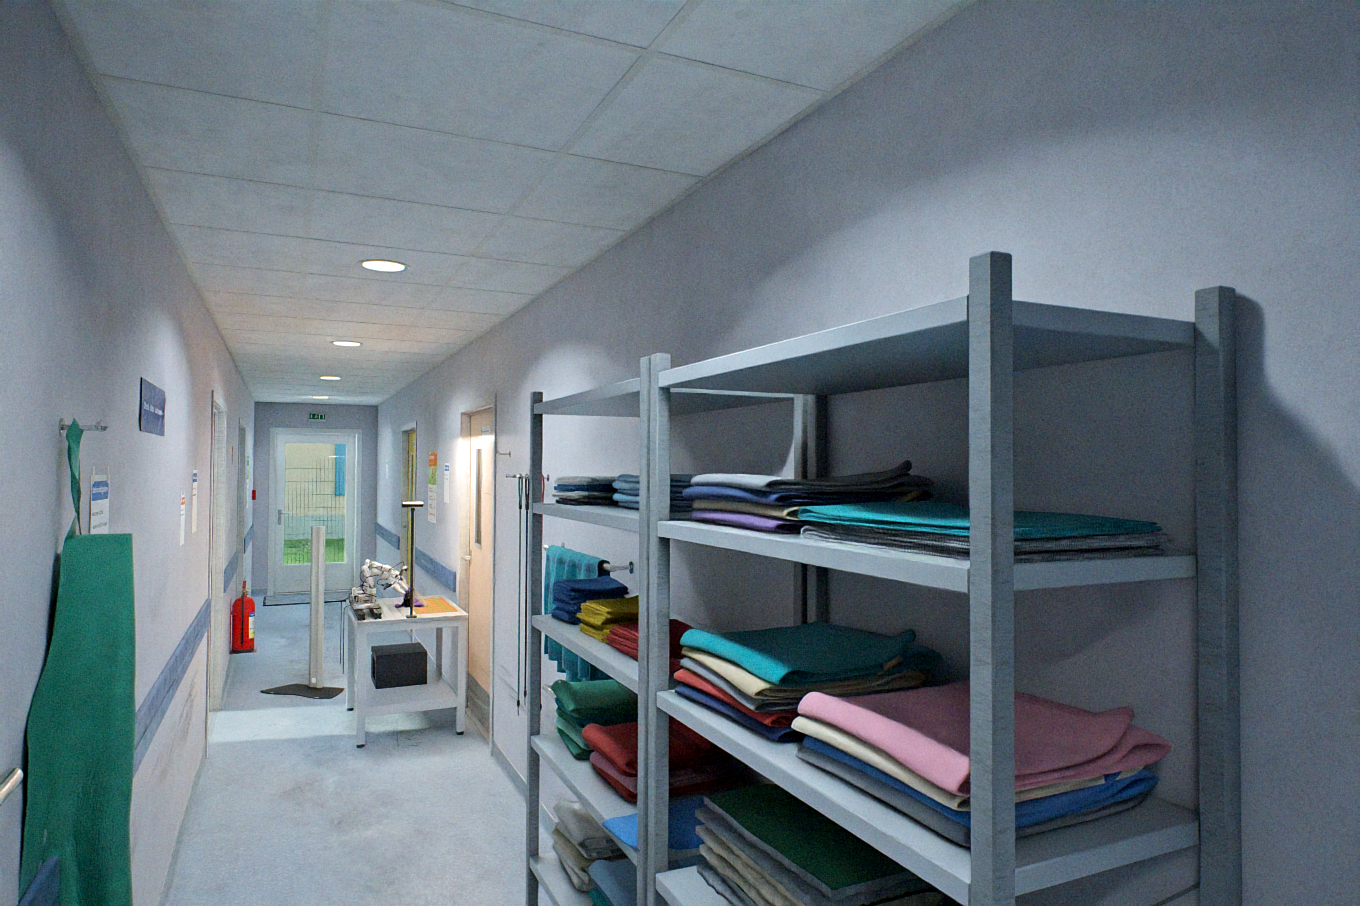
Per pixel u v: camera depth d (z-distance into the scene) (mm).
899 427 1652
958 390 1508
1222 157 1086
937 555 1022
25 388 1404
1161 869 1147
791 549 1230
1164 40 1161
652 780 1675
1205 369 1062
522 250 3208
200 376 4164
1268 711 1025
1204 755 1056
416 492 7824
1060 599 1303
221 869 3449
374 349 5926
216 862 3509
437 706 5143
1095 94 1260
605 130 2065
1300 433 997
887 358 1231
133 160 2279
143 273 2508
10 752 1358
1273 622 1021
